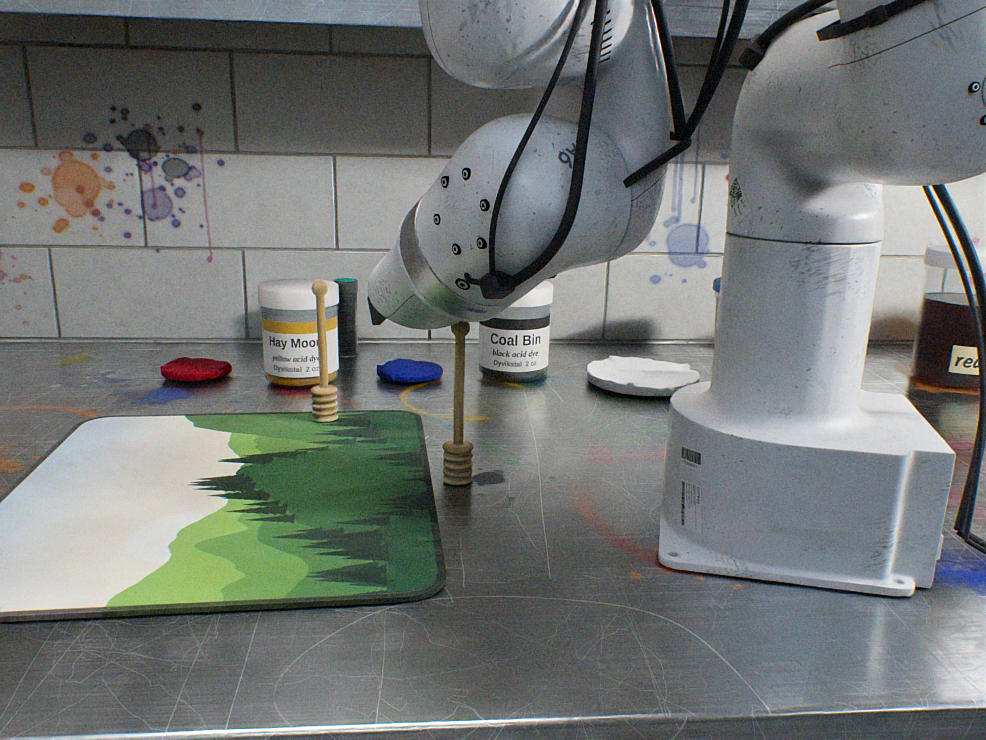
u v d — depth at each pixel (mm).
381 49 851
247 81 849
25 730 316
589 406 722
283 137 866
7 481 540
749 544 439
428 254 428
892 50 303
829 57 352
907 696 348
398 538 467
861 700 345
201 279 899
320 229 895
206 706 332
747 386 444
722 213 928
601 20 370
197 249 892
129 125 850
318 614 398
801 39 385
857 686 354
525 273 393
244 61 843
